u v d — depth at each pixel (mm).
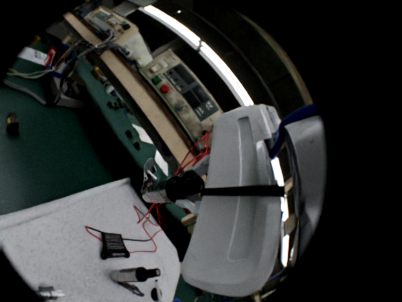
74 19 301
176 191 172
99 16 316
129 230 403
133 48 439
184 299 378
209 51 784
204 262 72
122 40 354
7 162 173
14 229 118
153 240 471
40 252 141
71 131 455
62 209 246
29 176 224
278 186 52
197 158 363
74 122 497
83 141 497
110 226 348
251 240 58
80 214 285
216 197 101
